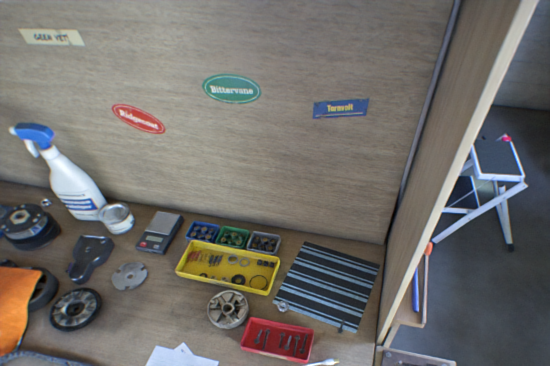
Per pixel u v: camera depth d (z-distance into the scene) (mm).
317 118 662
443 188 396
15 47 684
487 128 2717
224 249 896
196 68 636
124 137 811
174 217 943
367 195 789
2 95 791
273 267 872
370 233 888
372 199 795
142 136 796
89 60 671
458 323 1781
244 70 619
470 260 2005
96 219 960
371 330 778
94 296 814
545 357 1678
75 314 795
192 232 919
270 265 864
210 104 690
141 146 822
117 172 915
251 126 710
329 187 795
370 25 521
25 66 715
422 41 523
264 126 703
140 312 806
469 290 1892
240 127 718
